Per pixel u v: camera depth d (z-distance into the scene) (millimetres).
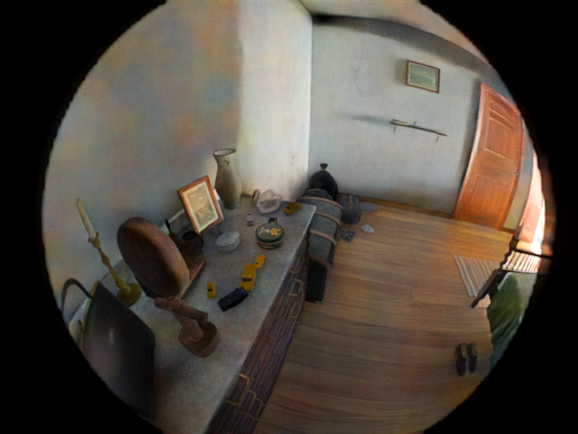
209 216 800
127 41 314
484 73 1332
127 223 224
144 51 418
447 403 678
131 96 462
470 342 1023
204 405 290
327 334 1323
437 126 2067
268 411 866
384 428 693
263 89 1275
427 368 1001
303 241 959
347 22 1732
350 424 770
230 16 714
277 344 818
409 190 2625
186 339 382
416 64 1756
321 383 1026
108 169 464
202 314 327
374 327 1346
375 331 1317
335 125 2513
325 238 1490
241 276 608
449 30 991
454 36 1083
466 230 2344
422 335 1234
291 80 1710
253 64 1073
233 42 832
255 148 1368
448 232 2314
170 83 595
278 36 1247
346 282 1725
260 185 1562
